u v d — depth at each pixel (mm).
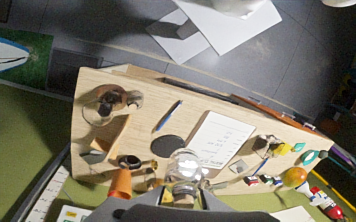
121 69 848
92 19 950
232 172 591
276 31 1166
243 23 429
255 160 580
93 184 518
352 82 1465
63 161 563
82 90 360
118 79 362
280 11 1071
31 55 969
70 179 492
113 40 1059
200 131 459
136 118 417
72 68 1051
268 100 1503
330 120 1724
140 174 520
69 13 888
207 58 1227
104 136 429
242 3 315
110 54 1106
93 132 418
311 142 612
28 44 921
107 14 953
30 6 774
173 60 1200
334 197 820
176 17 1030
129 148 460
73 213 322
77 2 858
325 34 1212
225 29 434
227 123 460
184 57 1188
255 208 618
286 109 1603
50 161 527
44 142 613
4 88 890
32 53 964
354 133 1473
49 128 728
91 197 455
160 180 520
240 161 555
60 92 1170
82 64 1053
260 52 1251
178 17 1031
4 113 643
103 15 951
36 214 289
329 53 1334
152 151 476
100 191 499
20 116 696
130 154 471
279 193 783
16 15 774
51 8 831
